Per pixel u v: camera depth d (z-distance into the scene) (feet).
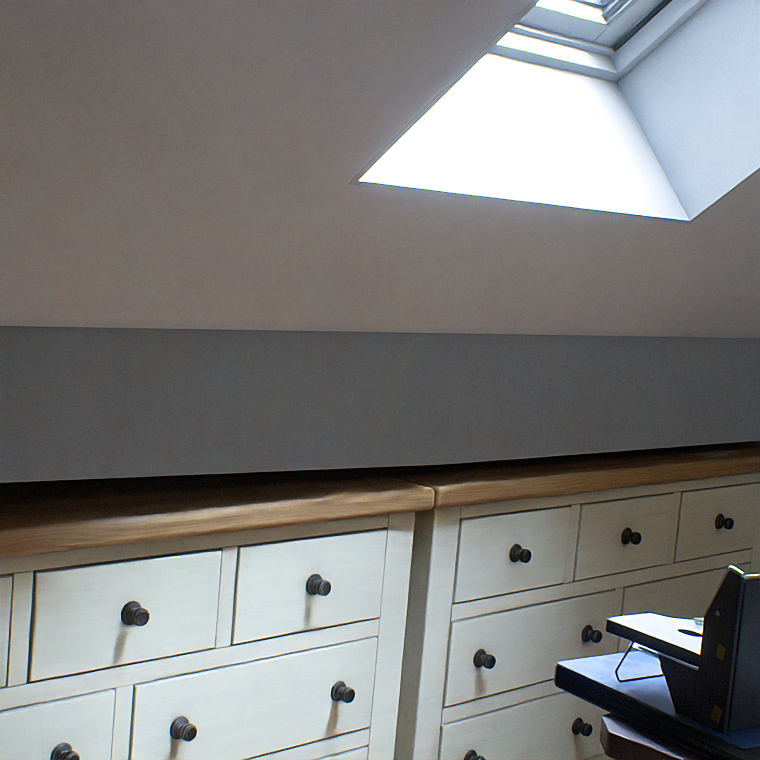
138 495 7.853
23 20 4.806
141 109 5.523
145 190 6.066
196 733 7.706
